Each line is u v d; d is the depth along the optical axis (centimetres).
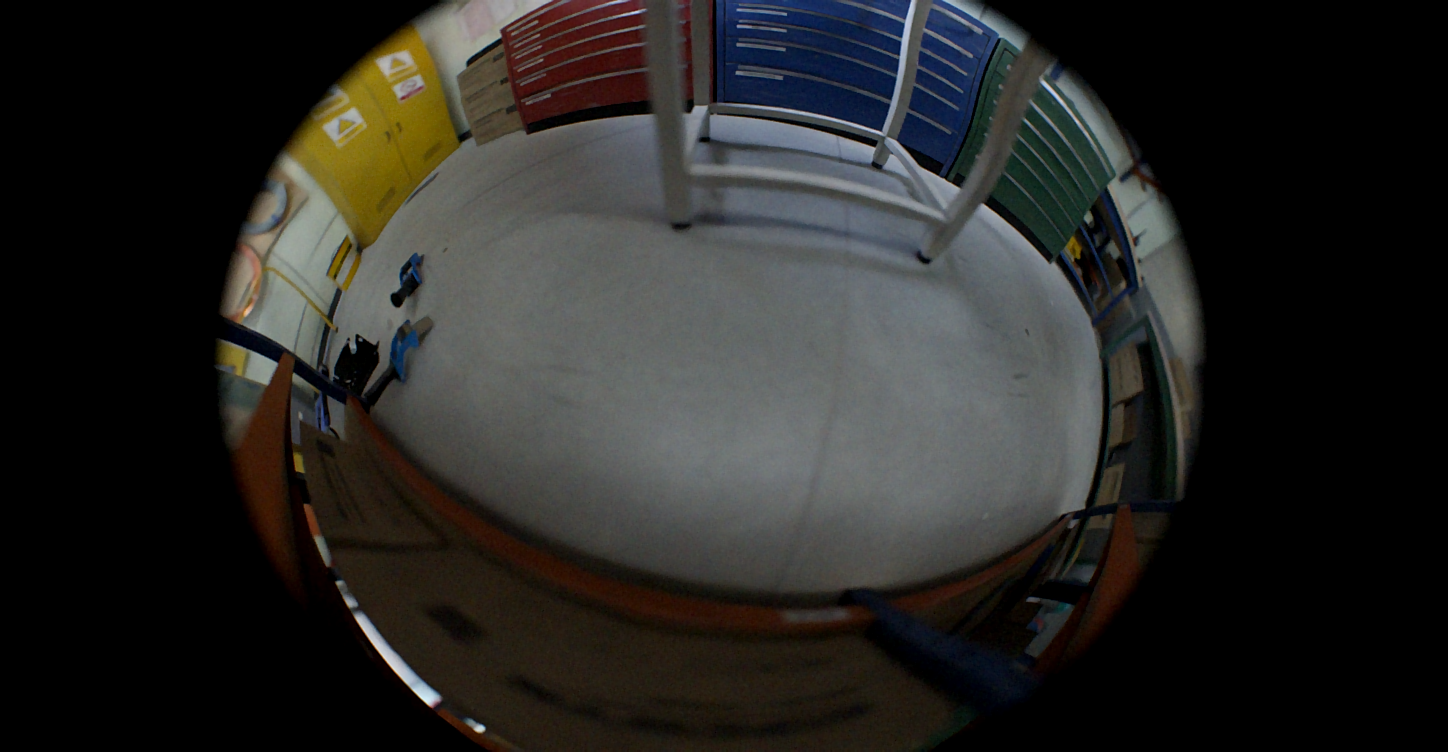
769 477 36.4
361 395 38.5
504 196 54.0
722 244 46.5
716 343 41.5
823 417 38.5
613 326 42.3
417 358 41.4
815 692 5.7
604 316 42.8
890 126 39.0
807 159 55.3
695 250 46.1
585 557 32.8
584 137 61.6
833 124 45.0
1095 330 48.1
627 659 12.0
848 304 43.3
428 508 22.6
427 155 61.0
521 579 20.6
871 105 42.4
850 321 42.5
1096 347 43.8
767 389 39.7
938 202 35.2
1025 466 33.9
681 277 44.6
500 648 5.3
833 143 59.4
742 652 16.2
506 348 41.6
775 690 7.5
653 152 56.0
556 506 34.9
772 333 41.9
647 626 19.7
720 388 39.7
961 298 44.4
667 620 20.5
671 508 35.3
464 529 22.4
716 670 12.1
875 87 32.8
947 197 55.2
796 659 13.9
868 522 34.0
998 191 45.8
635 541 33.8
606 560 32.8
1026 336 42.5
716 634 19.9
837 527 34.1
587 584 23.0
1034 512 29.0
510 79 24.9
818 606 30.0
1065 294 50.0
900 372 40.2
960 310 43.6
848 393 39.4
